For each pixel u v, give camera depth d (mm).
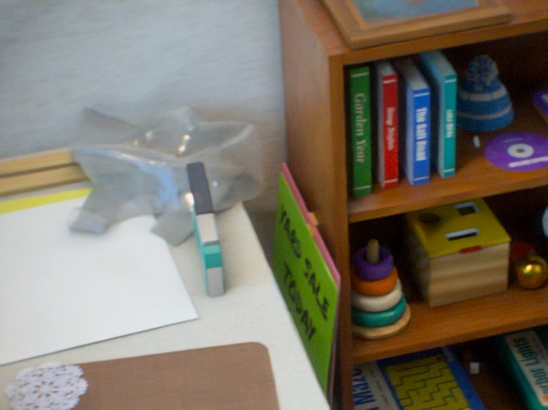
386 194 2409
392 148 2376
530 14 2240
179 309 2090
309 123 2384
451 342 2599
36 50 2386
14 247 2221
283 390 1952
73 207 2298
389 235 2786
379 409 2814
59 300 2116
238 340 2036
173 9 2409
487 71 2500
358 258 2551
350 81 2272
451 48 2577
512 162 2467
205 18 2435
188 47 2458
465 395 2837
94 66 2431
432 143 2459
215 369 1988
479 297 2673
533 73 2657
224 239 2223
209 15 2434
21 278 2161
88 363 2007
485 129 2545
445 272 2614
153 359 2009
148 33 2423
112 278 2152
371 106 2391
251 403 1932
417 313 2644
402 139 2430
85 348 2035
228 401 1937
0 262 2194
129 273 2161
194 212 2149
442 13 2213
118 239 2229
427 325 2616
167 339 2044
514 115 2585
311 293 2473
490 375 2960
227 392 1951
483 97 2519
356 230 2757
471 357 3005
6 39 2360
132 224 2258
